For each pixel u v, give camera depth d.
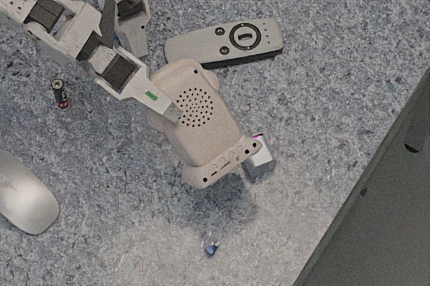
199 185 1.101
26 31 1.056
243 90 1.259
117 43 1.285
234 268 1.170
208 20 1.297
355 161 1.221
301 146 1.229
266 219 1.193
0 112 1.249
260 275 1.167
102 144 1.231
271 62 1.273
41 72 1.270
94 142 1.233
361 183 1.819
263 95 1.256
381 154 1.840
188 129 1.093
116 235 1.187
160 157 1.224
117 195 1.206
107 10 1.082
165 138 1.234
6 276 1.168
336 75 1.266
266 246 1.180
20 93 1.259
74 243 1.183
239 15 1.300
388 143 1.849
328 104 1.250
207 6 1.305
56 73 1.269
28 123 1.243
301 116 1.244
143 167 1.220
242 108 1.249
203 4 1.306
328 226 1.190
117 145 1.231
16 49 1.283
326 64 1.272
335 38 1.286
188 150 1.099
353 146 1.229
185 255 1.177
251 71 1.269
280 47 1.263
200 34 1.266
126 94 1.071
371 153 1.225
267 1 1.308
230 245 1.181
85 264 1.173
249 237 1.185
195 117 1.092
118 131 1.238
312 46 1.282
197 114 1.092
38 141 1.233
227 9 1.303
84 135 1.236
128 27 1.215
